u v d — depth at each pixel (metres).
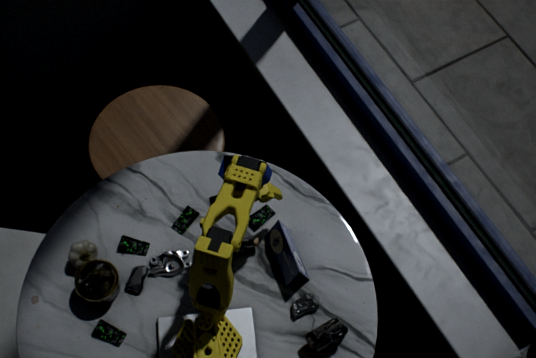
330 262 1.267
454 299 1.446
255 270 1.253
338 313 1.224
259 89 1.871
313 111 1.637
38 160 2.161
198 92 2.304
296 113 1.632
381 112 1.586
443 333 1.413
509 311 1.432
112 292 1.181
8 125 1.995
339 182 1.556
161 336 1.179
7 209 2.083
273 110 1.847
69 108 2.077
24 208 2.087
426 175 1.518
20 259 1.538
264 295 1.232
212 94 2.269
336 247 1.280
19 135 2.055
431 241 1.503
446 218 1.493
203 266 1.017
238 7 1.767
